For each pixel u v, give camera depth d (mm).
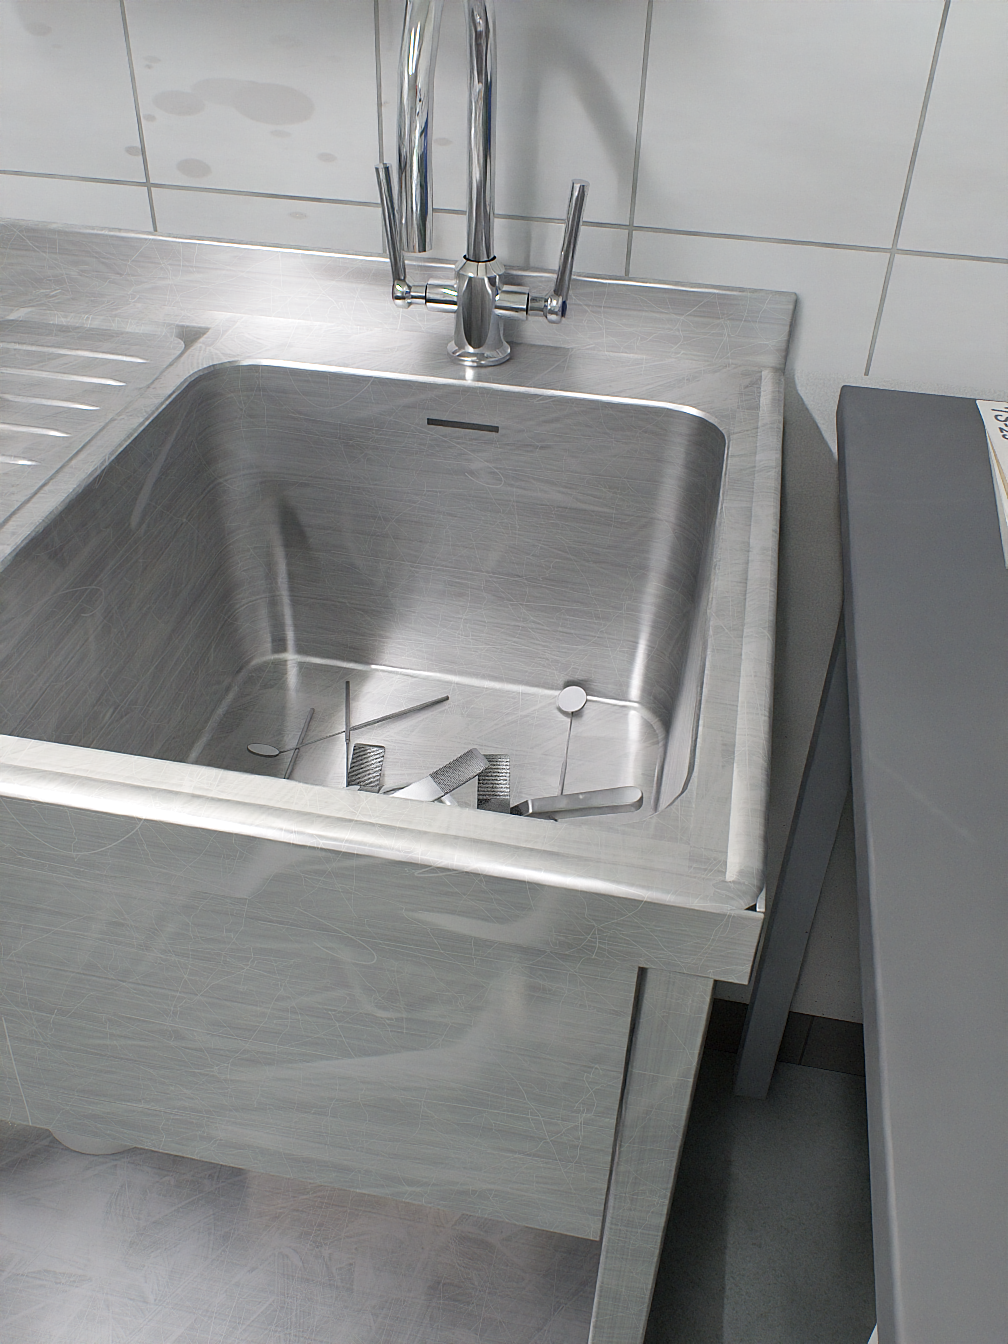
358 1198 1145
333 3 890
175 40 926
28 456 836
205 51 927
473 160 883
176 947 618
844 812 1253
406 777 995
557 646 1061
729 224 929
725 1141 1423
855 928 1350
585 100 896
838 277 936
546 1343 1046
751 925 520
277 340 995
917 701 640
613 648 1051
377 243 990
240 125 955
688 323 966
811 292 947
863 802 582
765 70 861
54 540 768
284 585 1079
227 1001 638
